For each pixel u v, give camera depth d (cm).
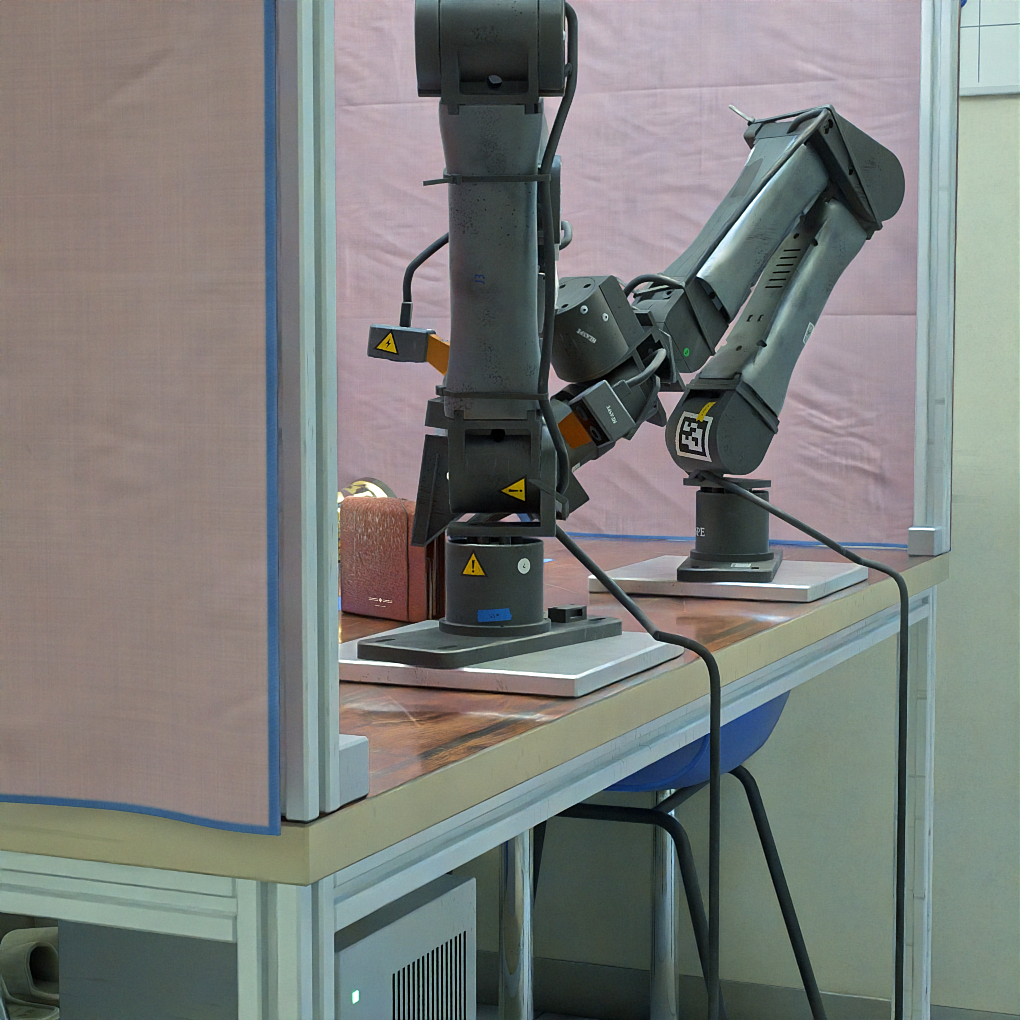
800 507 210.9
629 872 299.5
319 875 88.8
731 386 170.0
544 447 129.2
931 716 203.9
